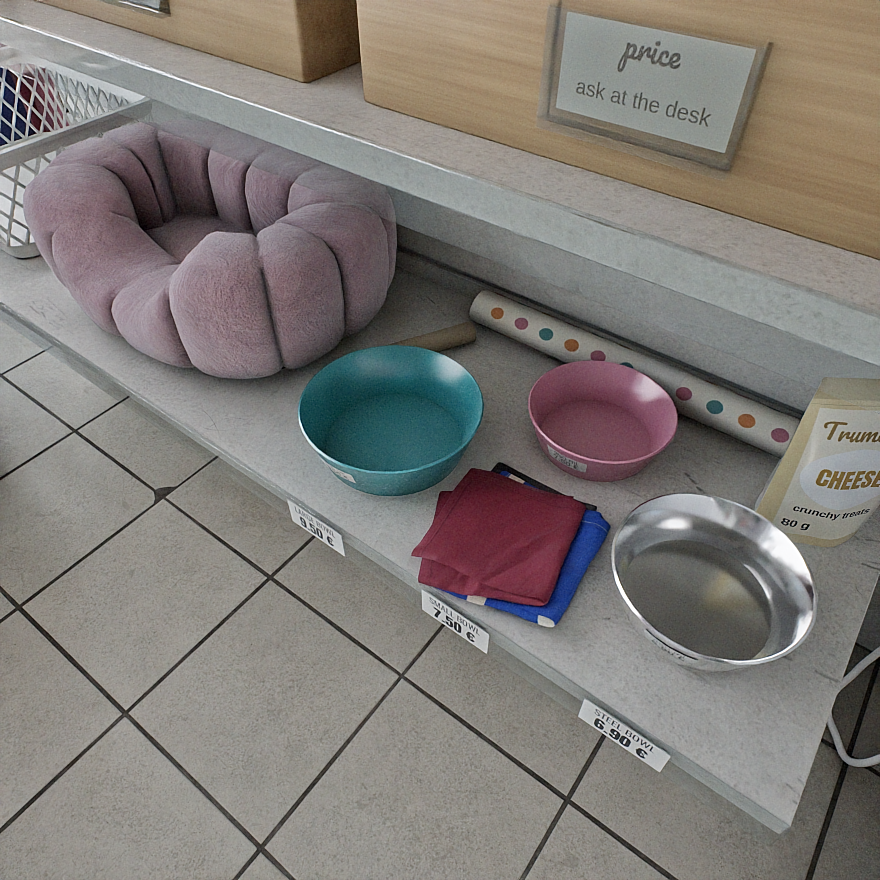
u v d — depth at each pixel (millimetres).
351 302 658
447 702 721
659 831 637
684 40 246
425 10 302
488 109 312
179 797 657
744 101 246
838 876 612
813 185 249
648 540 539
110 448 973
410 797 657
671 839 633
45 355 1116
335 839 632
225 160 735
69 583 820
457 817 645
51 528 876
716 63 244
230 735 697
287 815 646
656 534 540
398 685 734
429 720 708
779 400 620
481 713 713
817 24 221
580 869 616
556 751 687
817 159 243
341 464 540
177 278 579
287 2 347
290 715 711
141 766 676
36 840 631
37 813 647
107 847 628
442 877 612
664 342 659
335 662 752
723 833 636
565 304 706
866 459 487
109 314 670
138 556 847
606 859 621
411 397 661
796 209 257
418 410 649
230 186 734
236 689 730
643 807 651
